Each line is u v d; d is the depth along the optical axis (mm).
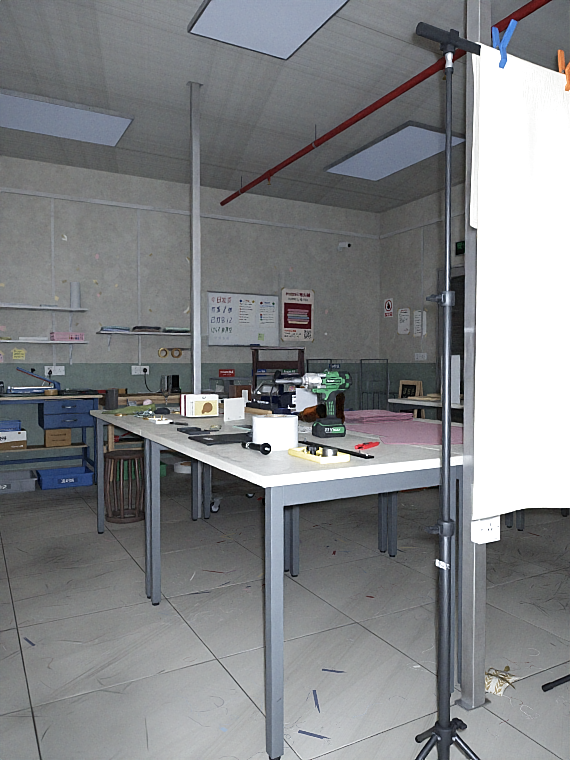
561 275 1436
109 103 4130
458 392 4085
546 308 1438
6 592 2645
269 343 6475
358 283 7046
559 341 1438
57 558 3107
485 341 1328
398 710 1741
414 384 6392
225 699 1799
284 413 3019
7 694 1828
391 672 1956
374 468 1615
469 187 1726
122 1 2968
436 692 1836
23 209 5259
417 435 2239
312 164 5401
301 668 1983
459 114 4320
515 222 1351
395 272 6926
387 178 5812
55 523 3788
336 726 1665
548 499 1443
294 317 6632
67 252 5448
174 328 5753
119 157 5211
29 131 4538
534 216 1410
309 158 5243
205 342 6126
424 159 5167
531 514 3999
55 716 1714
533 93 1380
